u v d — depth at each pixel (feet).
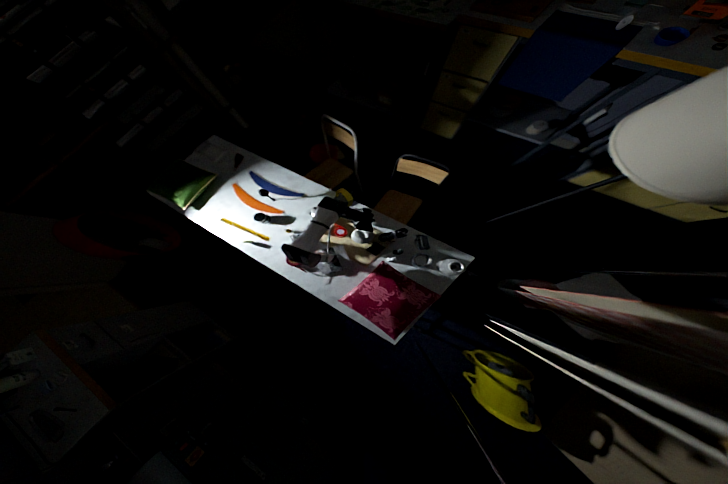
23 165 6.418
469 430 1.611
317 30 7.411
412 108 5.377
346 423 4.558
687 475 2.553
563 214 4.963
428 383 4.532
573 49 2.786
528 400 3.058
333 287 2.752
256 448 3.057
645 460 2.859
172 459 2.366
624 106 3.996
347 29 4.520
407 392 4.544
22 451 2.519
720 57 2.396
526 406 3.217
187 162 3.352
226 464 2.643
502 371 3.629
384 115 6.240
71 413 2.554
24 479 2.350
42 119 6.706
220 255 5.880
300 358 4.984
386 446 4.371
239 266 5.729
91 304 6.054
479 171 5.469
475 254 5.012
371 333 4.909
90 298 6.104
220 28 7.279
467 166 5.542
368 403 4.591
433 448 4.262
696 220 4.169
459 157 5.629
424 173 3.190
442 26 3.221
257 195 3.225
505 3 2.894
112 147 7.394
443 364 4.577
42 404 2.628
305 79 6.962
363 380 4.706
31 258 4.373
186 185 3.066
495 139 5.614
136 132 5.278
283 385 4.466
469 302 4.791
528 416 3.052
